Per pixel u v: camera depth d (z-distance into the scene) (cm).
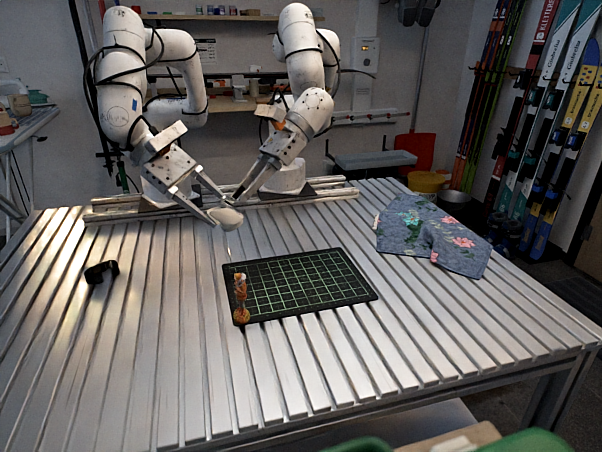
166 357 65.0
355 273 87.3
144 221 110.2
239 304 71.5
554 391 77.8
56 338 70.4
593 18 191.9
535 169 227.2
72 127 236.5
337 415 59.9
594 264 213.6
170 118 102.8
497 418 138.4
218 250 96.2
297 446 94.1
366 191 131.7
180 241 102.1
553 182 233.3
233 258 93.0
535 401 82.9
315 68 82.9
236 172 279.9
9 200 187.8
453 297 81.2
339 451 19.0
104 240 100.2
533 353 66.7
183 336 71.1
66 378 60.9
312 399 57.9
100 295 79.8
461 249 96.8
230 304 77.2
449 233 104.3
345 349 67.0
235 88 217.3
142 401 57.3
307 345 67.8
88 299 79.6
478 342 69.3
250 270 88.0
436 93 298.1
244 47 244.5
